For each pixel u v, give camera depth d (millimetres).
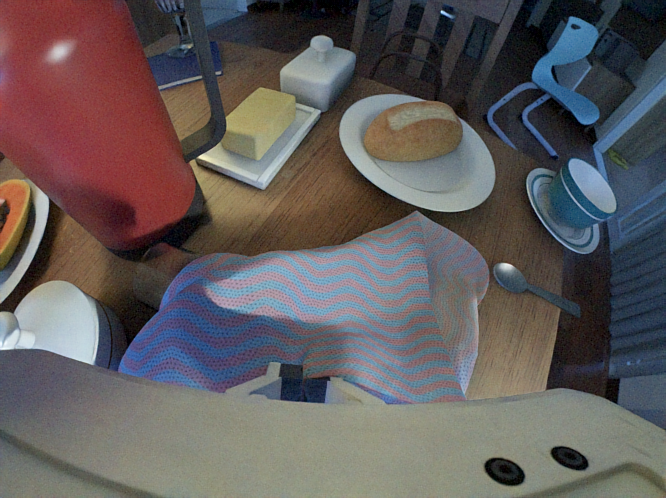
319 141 301
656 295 664
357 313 175
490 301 217
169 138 176
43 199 252
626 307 800
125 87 119
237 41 1949
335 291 180
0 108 79
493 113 1549
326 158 289
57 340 131
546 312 209
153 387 63
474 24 2470
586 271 1021
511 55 2119
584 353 846
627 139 1346
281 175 278
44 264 237
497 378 187
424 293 188
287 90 317
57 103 93
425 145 254
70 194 139
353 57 320
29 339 124
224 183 275
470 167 272
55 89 88
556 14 2024
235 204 263
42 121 95
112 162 138
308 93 307
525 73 1941
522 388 181
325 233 248
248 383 89
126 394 57
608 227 1142
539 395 61
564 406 52
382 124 256
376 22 2199
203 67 150
